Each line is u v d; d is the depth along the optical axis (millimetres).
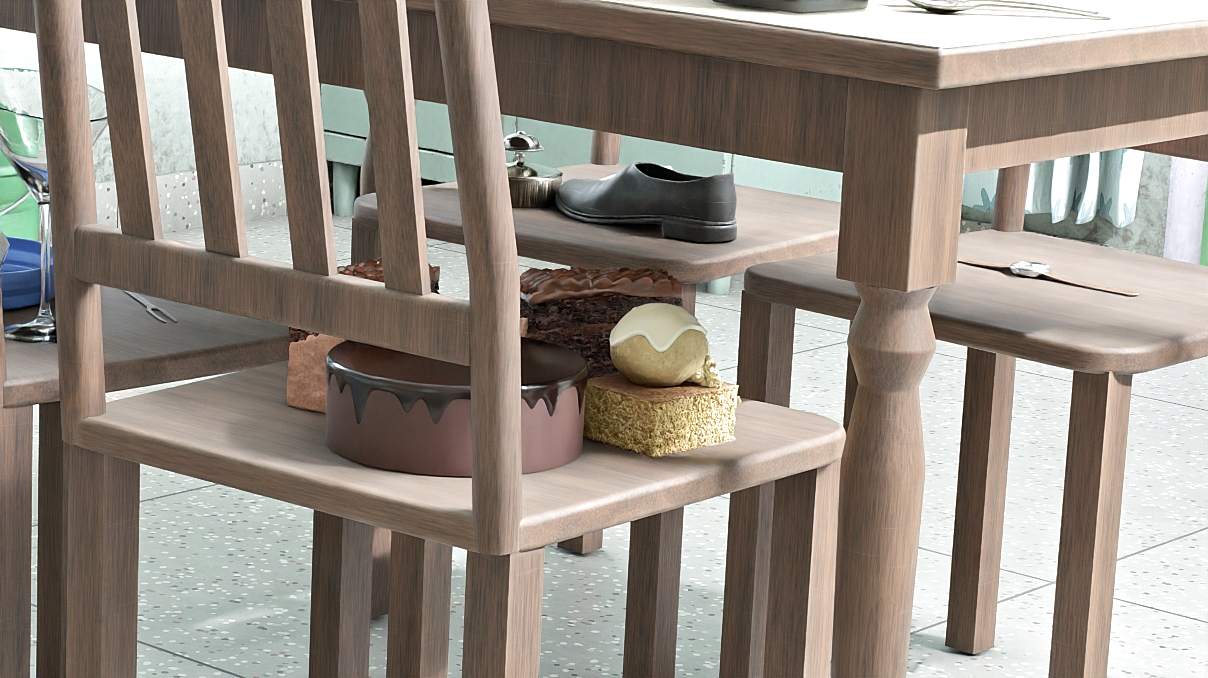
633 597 3008
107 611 2262
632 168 3072
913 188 2090
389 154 1986
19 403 2338
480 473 1999
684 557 3533
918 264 2108
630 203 3062
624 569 3475
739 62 2194
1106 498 2663
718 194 3000
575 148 5130
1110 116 2307
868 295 2130
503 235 1956
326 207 2041
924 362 2138
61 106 2157
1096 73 2282
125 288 2165
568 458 2162
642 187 3053
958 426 4214
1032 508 3815
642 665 3012
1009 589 3471
